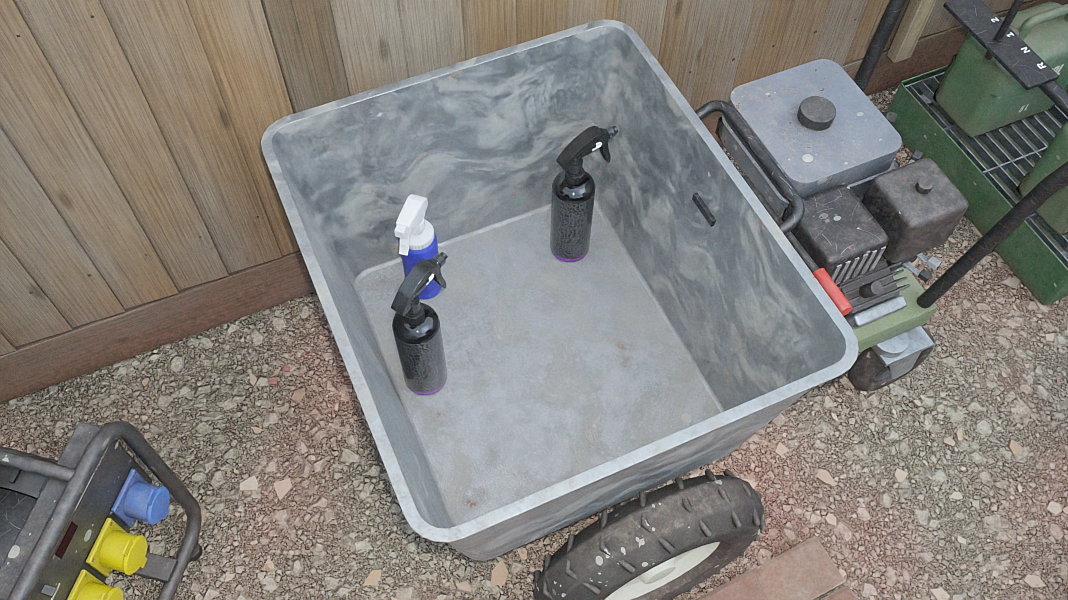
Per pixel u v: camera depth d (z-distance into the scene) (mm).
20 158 1435
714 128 2180
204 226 1724
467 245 1732
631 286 1687
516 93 1557
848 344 1218
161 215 1661
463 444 1522
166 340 1945
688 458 1362
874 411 1899
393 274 1696
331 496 1794
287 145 1434
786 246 1300
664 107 1479
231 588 1698
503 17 1630
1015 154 2121
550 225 1758
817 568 1677
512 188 1709
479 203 1701
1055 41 1985
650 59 1492
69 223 1588
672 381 1586
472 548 1261
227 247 1805
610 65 1583
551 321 1647
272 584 1703
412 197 1494
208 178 1640
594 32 1536
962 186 2134
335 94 1605
